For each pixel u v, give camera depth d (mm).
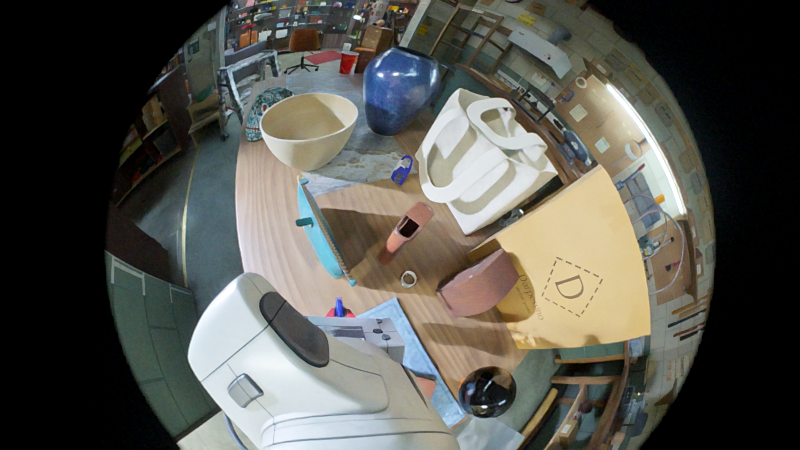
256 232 251
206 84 470
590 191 150
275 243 260
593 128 827
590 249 174
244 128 298
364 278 298
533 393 1131
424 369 270
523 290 298
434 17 963
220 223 785
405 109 334
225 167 889
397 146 441
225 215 814
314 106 287
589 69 470
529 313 301
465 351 310
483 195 339
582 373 1305
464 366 298
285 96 265
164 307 281
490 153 242
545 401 1072
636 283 115
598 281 171
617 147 704
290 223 281
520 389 1107
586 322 198
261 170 288
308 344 53
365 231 328
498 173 299
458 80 1230
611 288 153
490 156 243
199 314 553
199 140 797
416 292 321
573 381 1005
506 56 1072
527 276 282
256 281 50
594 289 179
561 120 1068
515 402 1046
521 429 945
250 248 239
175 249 554
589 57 412
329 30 1958
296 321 57
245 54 647
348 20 1864
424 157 342
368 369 62
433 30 1172
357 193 350
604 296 165
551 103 817
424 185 362
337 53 2344
